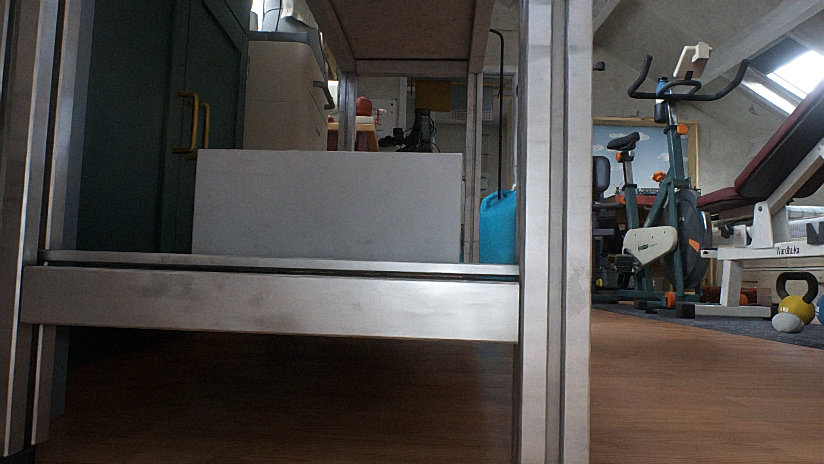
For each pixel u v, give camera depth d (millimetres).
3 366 355
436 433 520
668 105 2754
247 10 1370
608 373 889
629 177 3255
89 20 556
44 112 377
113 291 356
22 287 361
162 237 933
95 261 377
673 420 595
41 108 374
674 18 4421
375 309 344
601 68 3500
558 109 351
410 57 1577
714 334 1638
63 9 396
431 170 518
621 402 678
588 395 331
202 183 531
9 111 375
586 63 345
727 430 560
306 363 894
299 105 1448
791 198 2032
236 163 531
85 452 432
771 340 1500
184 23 992
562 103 351
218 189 530
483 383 774
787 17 3606
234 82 1316
